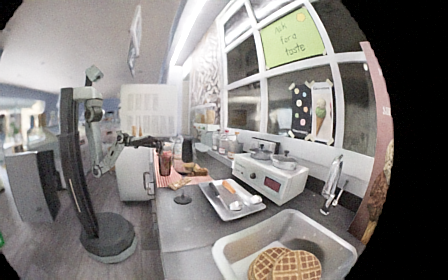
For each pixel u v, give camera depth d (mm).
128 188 1605
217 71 1351
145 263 785
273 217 305
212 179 630
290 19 353
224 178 641
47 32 883
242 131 1043
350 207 136
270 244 320
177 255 217
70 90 578
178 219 346
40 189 773
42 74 2428
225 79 1249
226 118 1321
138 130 1705
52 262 356
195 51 2024
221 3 855
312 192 375
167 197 466
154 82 6232
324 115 361
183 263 194
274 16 445
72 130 657
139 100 1645
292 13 309
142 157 1586
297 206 322
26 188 632
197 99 2052
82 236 694
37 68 1889
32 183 707
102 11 1144
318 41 254
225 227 304
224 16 1015
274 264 169
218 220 337
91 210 828
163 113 1750
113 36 2029
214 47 1343
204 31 1503
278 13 400
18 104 2797
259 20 610
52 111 5332
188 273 168
